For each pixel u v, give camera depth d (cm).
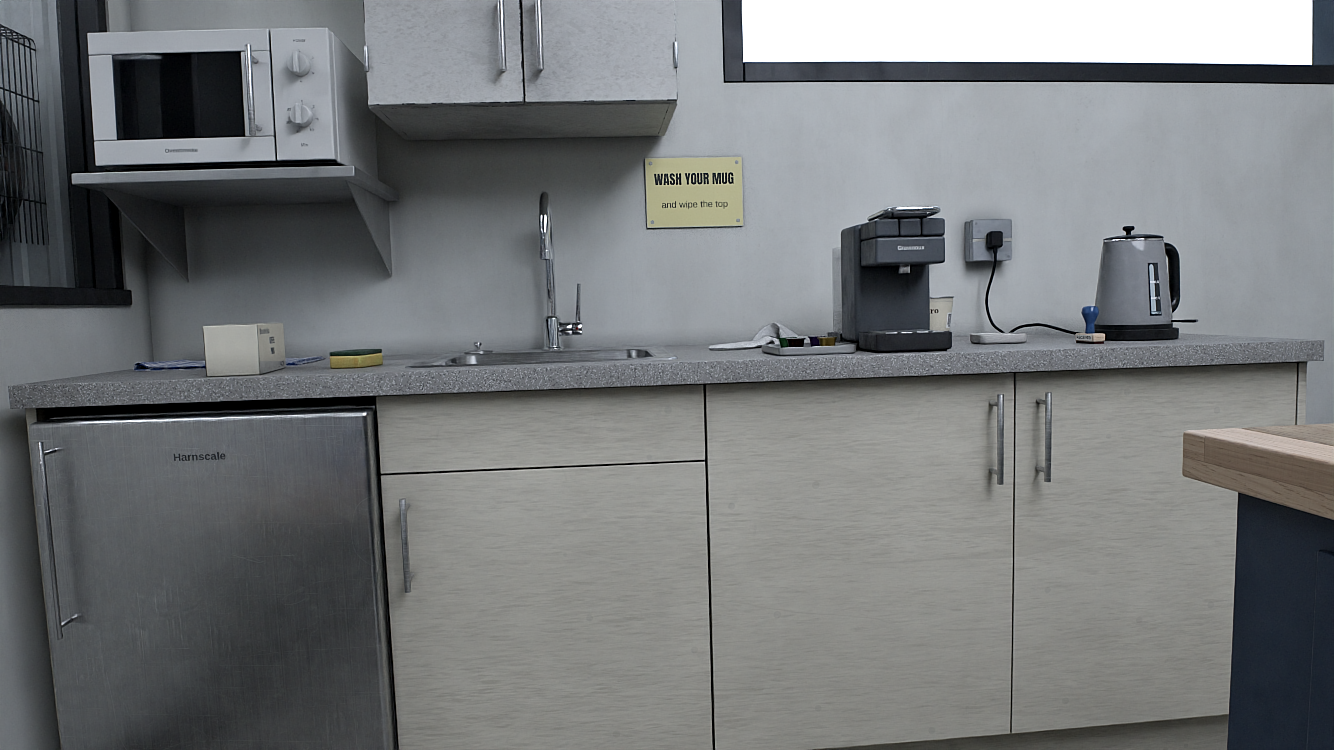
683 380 156.3
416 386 152.6
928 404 164.4
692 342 219.8
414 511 158.4
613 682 164.0
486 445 158.4
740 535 163.6
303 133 169.8
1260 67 225.5
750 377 157.2
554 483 160.0
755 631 165.4
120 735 153.4
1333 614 58.4
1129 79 222.9
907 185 220.9
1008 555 168.2
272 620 153.9
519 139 212.3
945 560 167.3
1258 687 66.4
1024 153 222.7
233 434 150.7
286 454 151.8
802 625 166.0
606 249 216.2
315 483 152.6
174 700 153.7
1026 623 169.7
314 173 169.3
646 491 161.5
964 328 225.2
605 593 162.5
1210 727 182.1
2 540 152.5
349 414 152.2
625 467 160.8
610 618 162.9
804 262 220.4
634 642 163.7
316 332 212.2
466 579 160.2
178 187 174.9
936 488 165.9
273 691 155.0
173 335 209.5
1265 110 227.0
